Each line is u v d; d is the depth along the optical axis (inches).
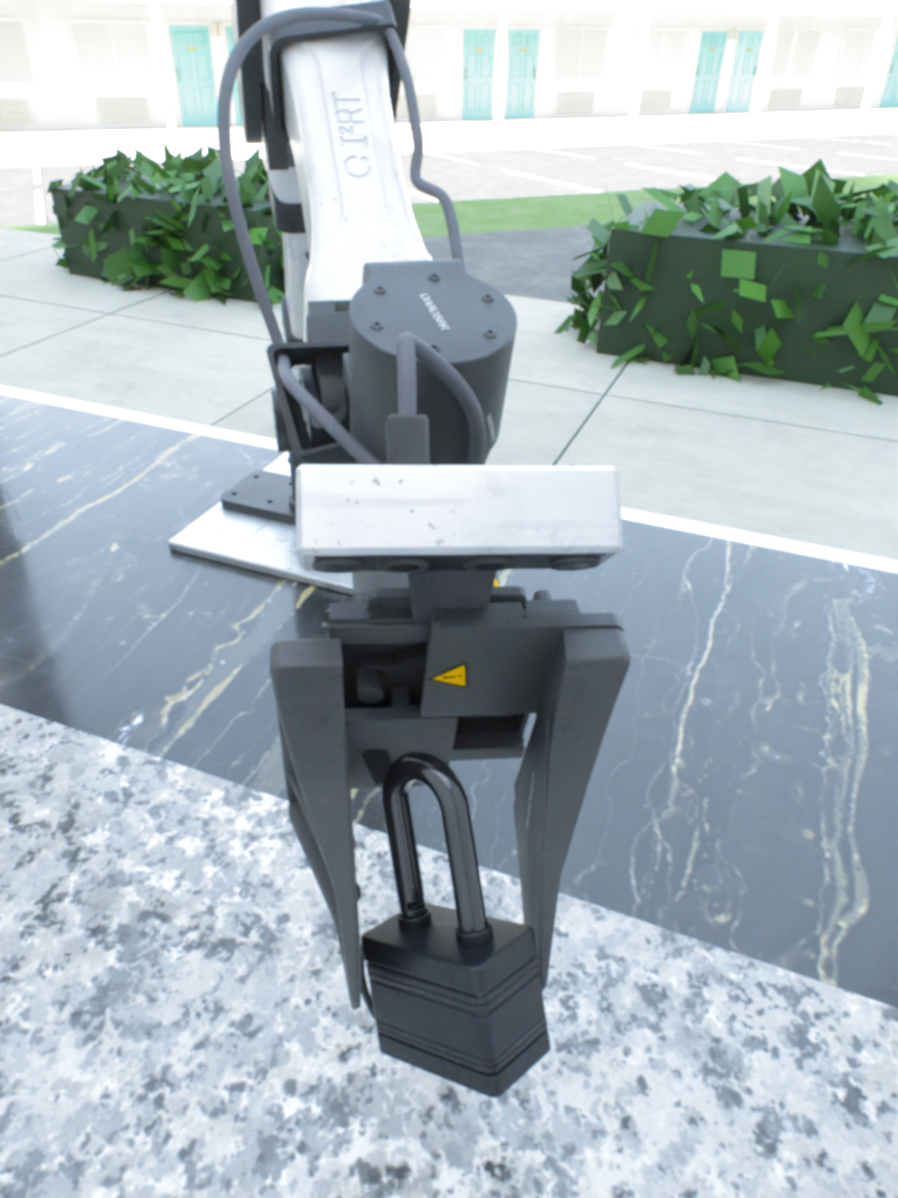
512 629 10.24
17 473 35.22
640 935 18.10
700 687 24.84
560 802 10.90
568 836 10.94
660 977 17.32
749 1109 15.29
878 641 26.82
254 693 24.28
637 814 20.88
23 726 22.96
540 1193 14.15
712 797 21.38
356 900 10.65
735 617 27.74
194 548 30.01
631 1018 16.61
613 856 19.83
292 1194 14.08
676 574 29.80
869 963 17.73
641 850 19.99
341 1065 15.78
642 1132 14.94
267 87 18.26
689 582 29.40
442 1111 15.16
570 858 19.76
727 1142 14.84
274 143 20.22
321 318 14.78
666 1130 14.98
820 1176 14.45
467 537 9.13
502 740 13.07
